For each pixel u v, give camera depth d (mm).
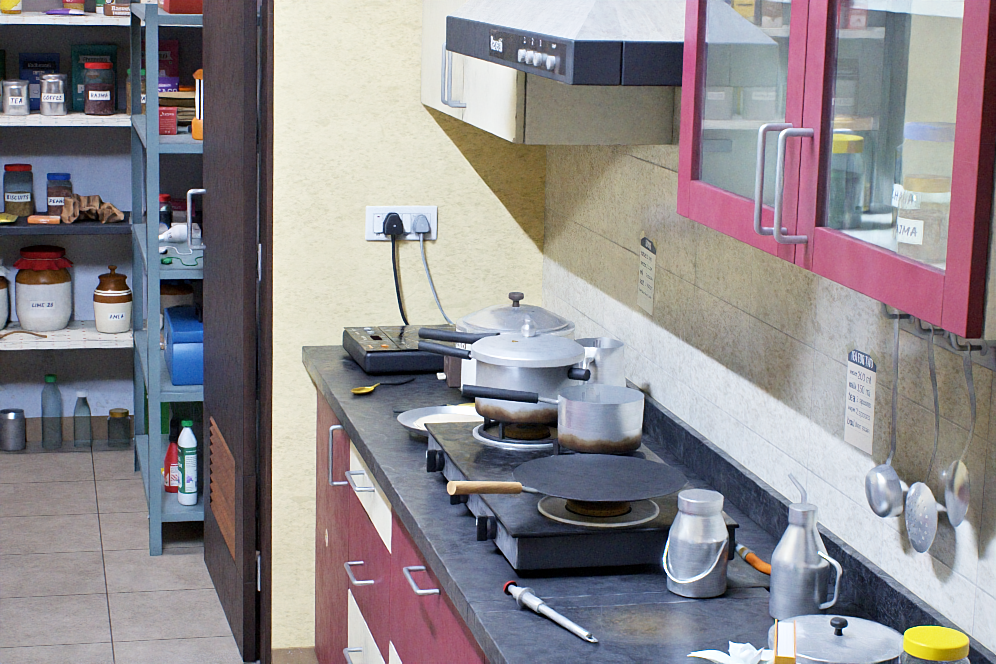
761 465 3385
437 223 4760
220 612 5388
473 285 4811
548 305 4793
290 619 4869
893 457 2780
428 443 3841
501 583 3005
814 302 3139
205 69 5468
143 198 7084
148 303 5719
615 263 4226
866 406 2945
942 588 2706
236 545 5068
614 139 3800
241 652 5026
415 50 4666
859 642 2626
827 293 3086
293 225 4680
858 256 2184
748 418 3444
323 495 4669
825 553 2857
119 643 5129
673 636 2792
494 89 3917
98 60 6871
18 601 5431
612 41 2789
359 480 4127
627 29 2817
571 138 3780
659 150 3911
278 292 4703
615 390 3437
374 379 4394
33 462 6872
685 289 3769
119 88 6989
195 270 5735
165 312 6161
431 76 4543
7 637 5149
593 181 4383
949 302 1966
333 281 4729
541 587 2992
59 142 6978
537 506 3148
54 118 6588
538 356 3485
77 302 7102
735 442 3511
